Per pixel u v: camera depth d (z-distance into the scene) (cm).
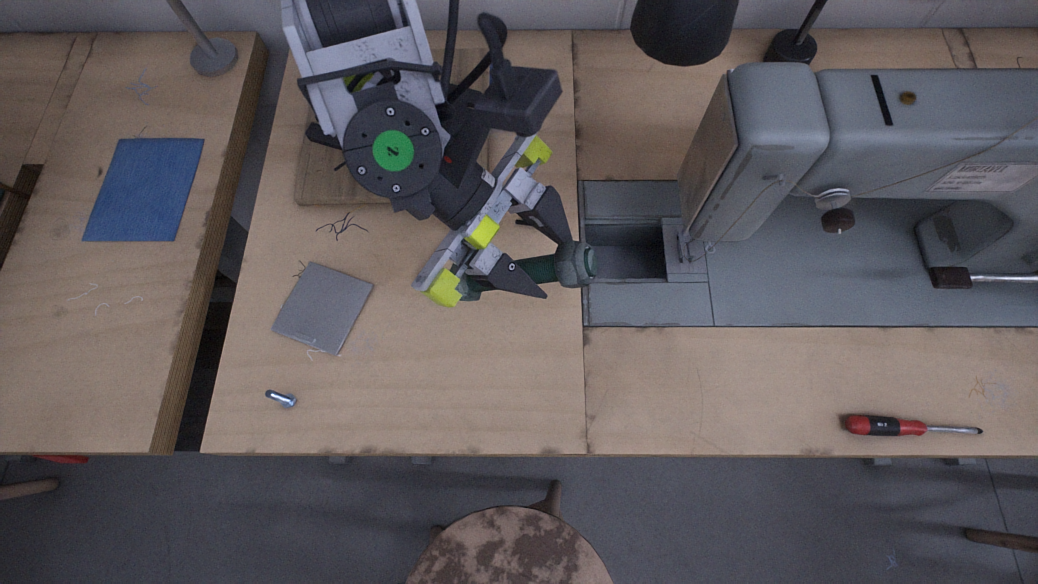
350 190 59.9
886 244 58.3
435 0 66.8
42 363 54.3
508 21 69.7
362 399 52.6
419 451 50.7
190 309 57.2
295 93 67.0
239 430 51.6
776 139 35.1
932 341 54.2
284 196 61.4
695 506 118.7
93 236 59.5
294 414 52.1
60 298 56.9
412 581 69.6
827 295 56.1
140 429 51.7
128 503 120.0
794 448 50.5
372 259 58.3
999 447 50.3
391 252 58.6
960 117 35.7
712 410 51.9
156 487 121.3
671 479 120.8
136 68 68.8
